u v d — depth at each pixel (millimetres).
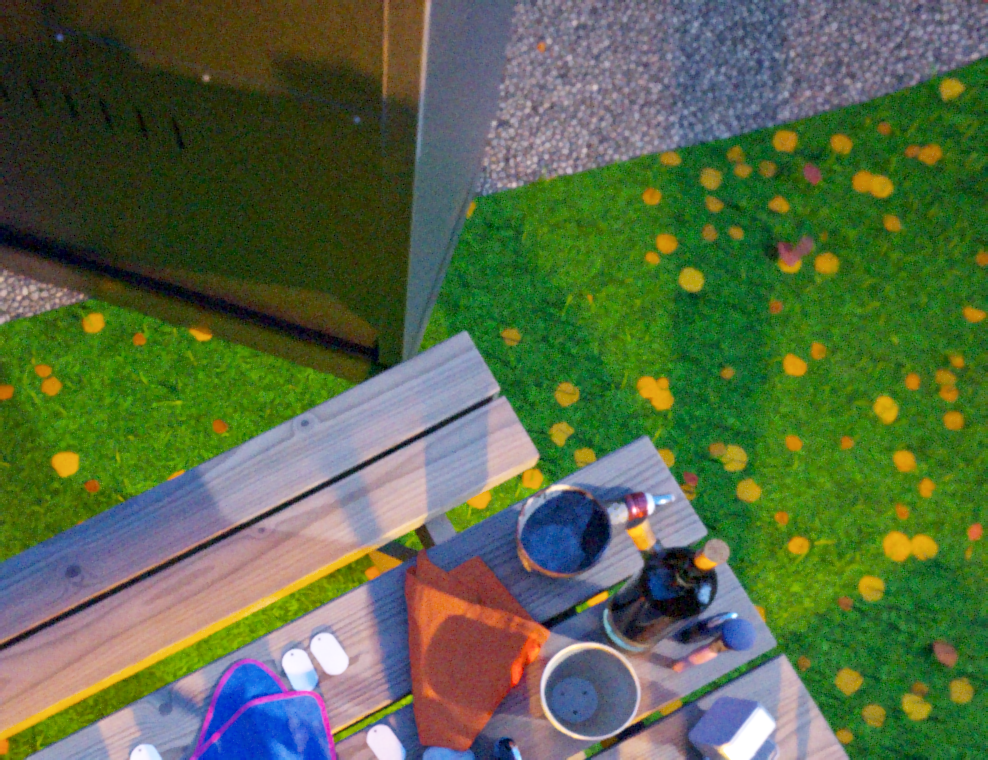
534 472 1741
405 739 928
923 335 1805
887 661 1688
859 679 1683
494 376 1795
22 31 1185
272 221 1418
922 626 1700
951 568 1719
